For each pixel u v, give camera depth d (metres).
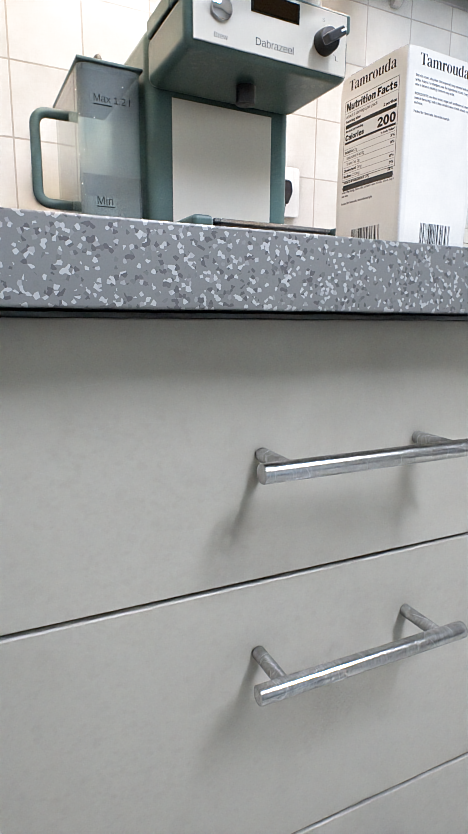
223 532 0.334
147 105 0.603
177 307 0.256
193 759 0.353
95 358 0.282
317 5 0.547
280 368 0.331
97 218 0.233
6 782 0.300
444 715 0.457
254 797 0.381
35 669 0.297
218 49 0.511
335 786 0.415
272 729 0.378
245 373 0.322
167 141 0.613
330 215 0.982
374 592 0.398
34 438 0.276
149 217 0.625
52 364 0.274
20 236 0.222
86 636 0.306
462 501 0.422
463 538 0.430
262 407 0.330
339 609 0.386
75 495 0.290
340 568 0.380
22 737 0.300
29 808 0.309
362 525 0.382
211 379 0.313
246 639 0.355
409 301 0.315
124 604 0.313
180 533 0.321
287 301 0.280
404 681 0.428
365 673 0.408
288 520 0.353
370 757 0.426
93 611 0.306
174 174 0.622
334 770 0.411
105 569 0.304
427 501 0.405
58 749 0.311
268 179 0.678
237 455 0.329
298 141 0.931
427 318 0.401
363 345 0.355
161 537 0.316
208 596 0.337
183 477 0.316
